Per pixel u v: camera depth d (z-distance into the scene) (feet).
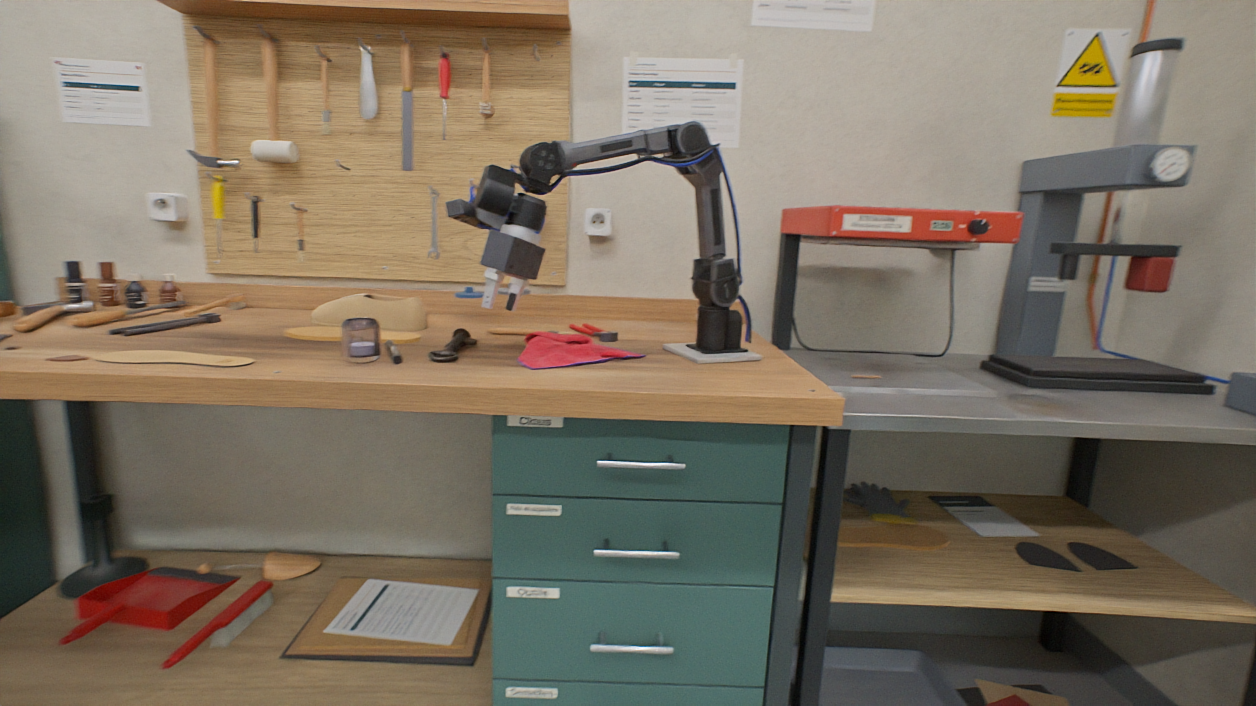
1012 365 4.476
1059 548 4.626
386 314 4.460
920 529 4.764
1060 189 4.611
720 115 5.037
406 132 4.865
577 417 3.125
